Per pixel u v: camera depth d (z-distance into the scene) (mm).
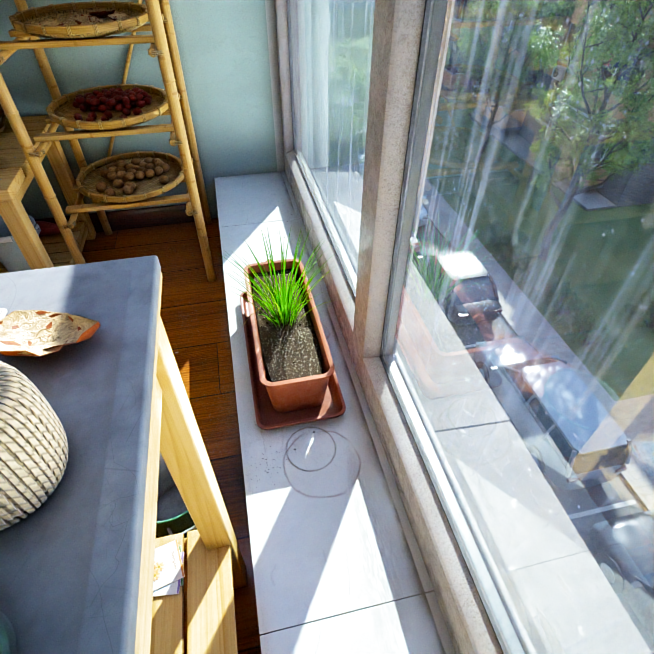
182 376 1293
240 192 1711
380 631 695
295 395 933
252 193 1705
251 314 1025
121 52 1454
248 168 1804
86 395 299
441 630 696
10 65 1414
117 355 325
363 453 915
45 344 322
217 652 642
